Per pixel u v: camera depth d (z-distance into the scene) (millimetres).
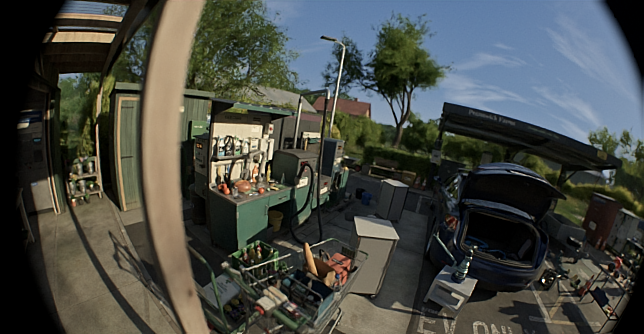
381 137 30740
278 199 2808
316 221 3979
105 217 2150
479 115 4317
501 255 2322
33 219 999
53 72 1047
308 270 1385
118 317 954
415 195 6963
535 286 2218
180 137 3402
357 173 9015
